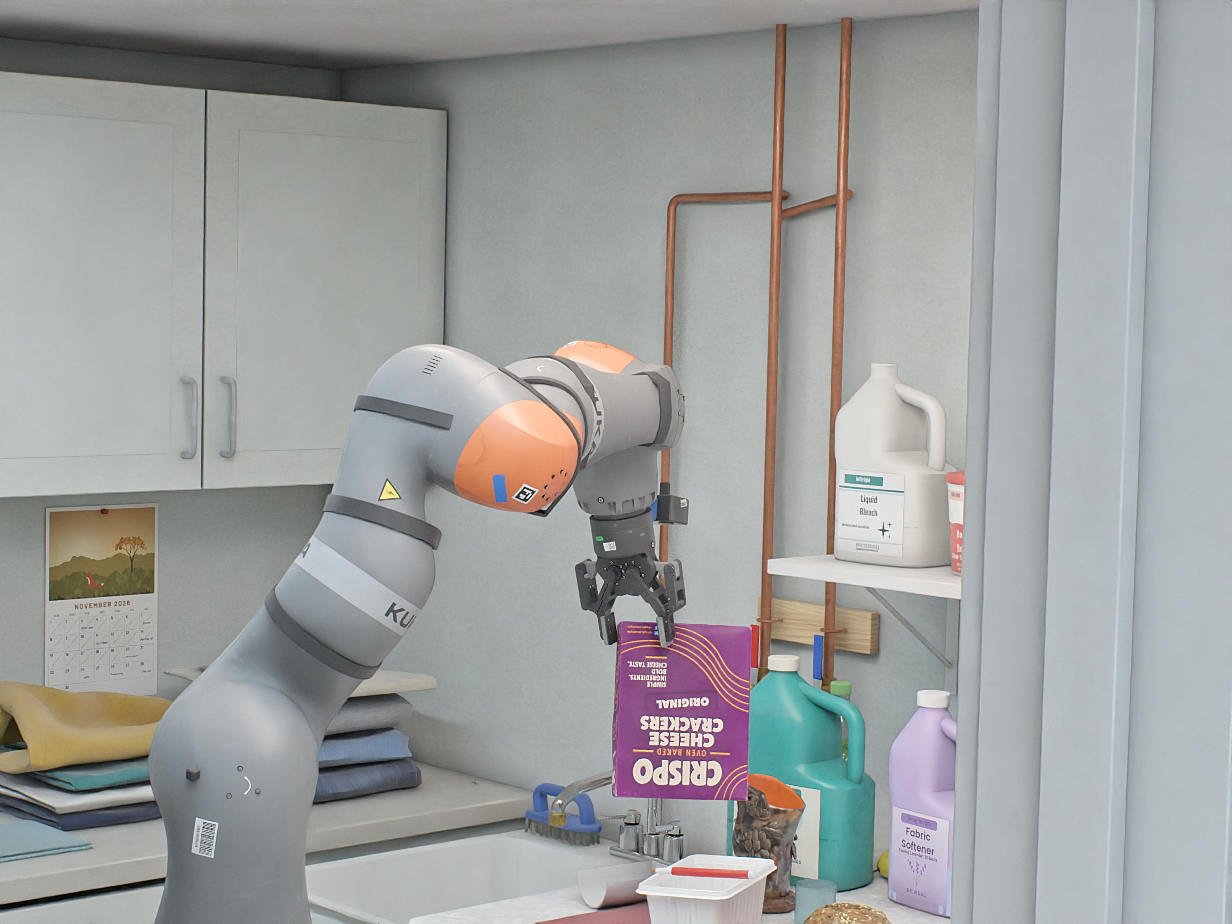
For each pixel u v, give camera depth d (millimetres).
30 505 4075
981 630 1004
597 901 3024
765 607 3599
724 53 3697
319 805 3929
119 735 3821
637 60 3844
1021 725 984
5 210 3648
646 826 3879
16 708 3815
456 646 4234
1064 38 958
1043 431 971
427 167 4180
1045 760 962
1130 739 944
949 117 3371
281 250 3987
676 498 2944
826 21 3498
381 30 3747
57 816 3704
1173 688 928
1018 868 987
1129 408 930
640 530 2866
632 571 2882
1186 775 925
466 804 3962
